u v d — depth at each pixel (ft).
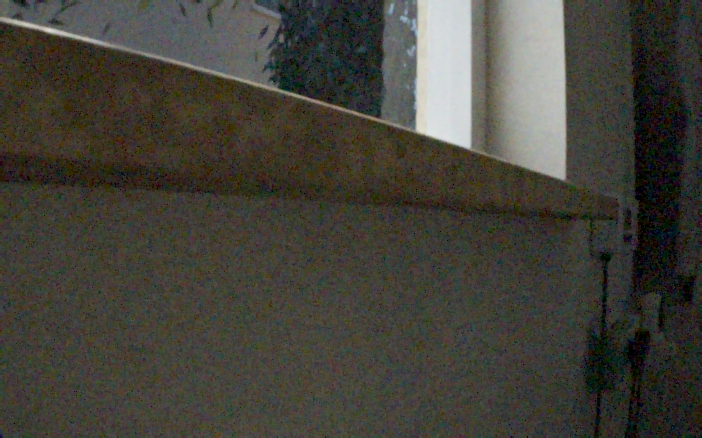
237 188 0.507
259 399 0.742
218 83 0.411
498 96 2.267
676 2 3.581
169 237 0.615
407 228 1.068
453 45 2.200
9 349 0.460
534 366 1.847
